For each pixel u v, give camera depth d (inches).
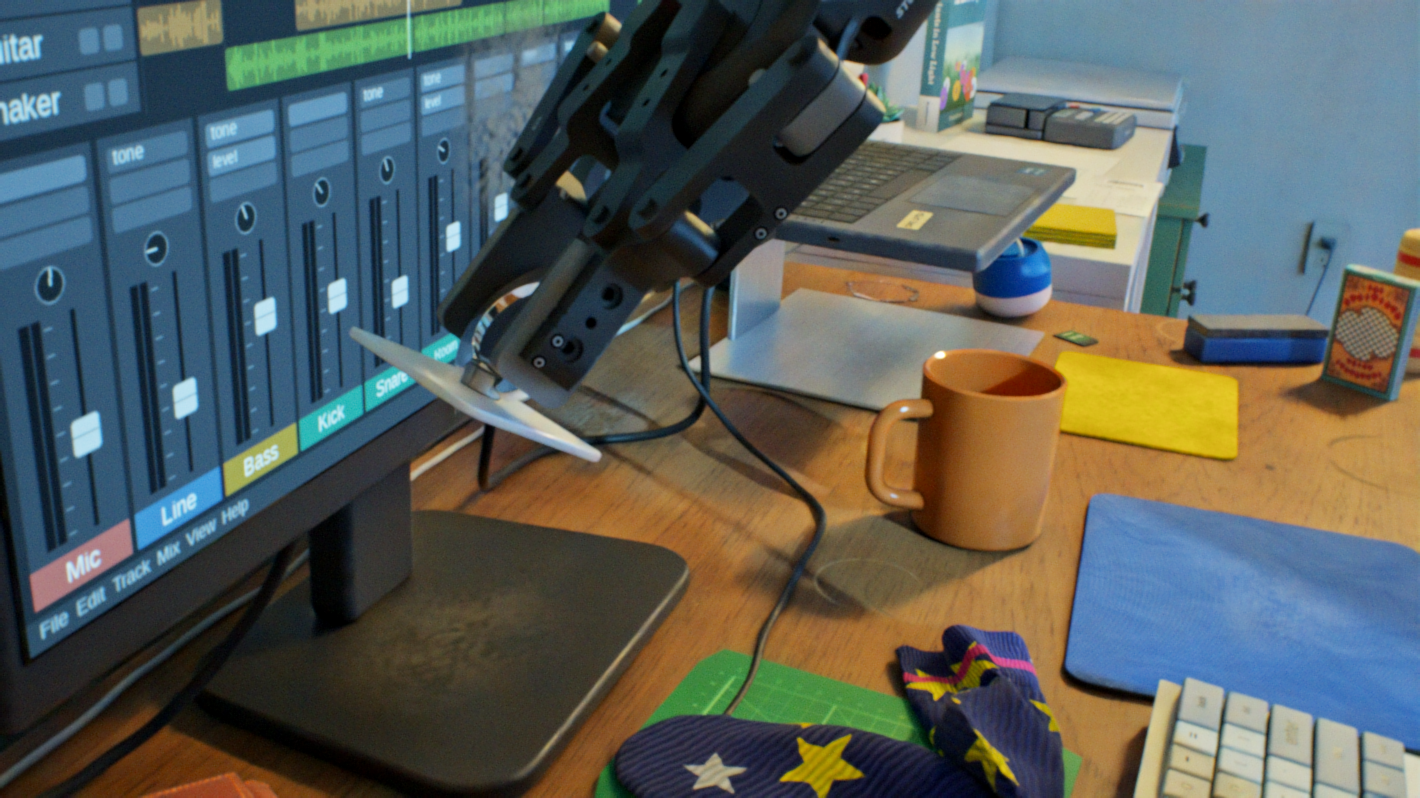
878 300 48.89
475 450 35.06
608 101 16.05
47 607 15.73
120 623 17.01
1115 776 23.78
